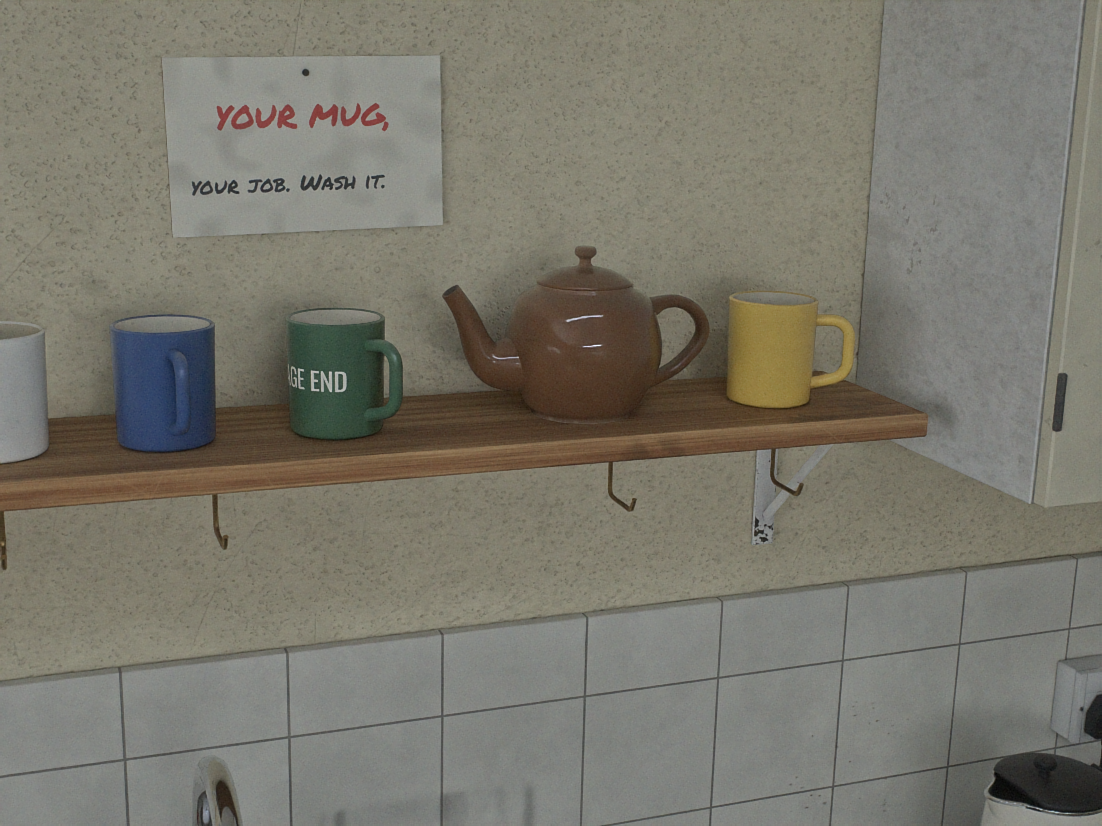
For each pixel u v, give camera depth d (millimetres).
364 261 1340
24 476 1106
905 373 1463
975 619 1660
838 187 1491
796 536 1572
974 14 1326
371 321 1261
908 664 1642
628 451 1261
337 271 1333
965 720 1690
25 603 1306
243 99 1265
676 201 1433
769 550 1564
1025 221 1278
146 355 1151
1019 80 1274
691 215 1442
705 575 1544
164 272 1281
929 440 1432
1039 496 1286
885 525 1609
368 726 1430
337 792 1435
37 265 1243
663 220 1433
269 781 1408
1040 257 1263
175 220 1269
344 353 1203
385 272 1349
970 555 1659
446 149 1342
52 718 1320
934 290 1409
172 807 1380
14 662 1315
